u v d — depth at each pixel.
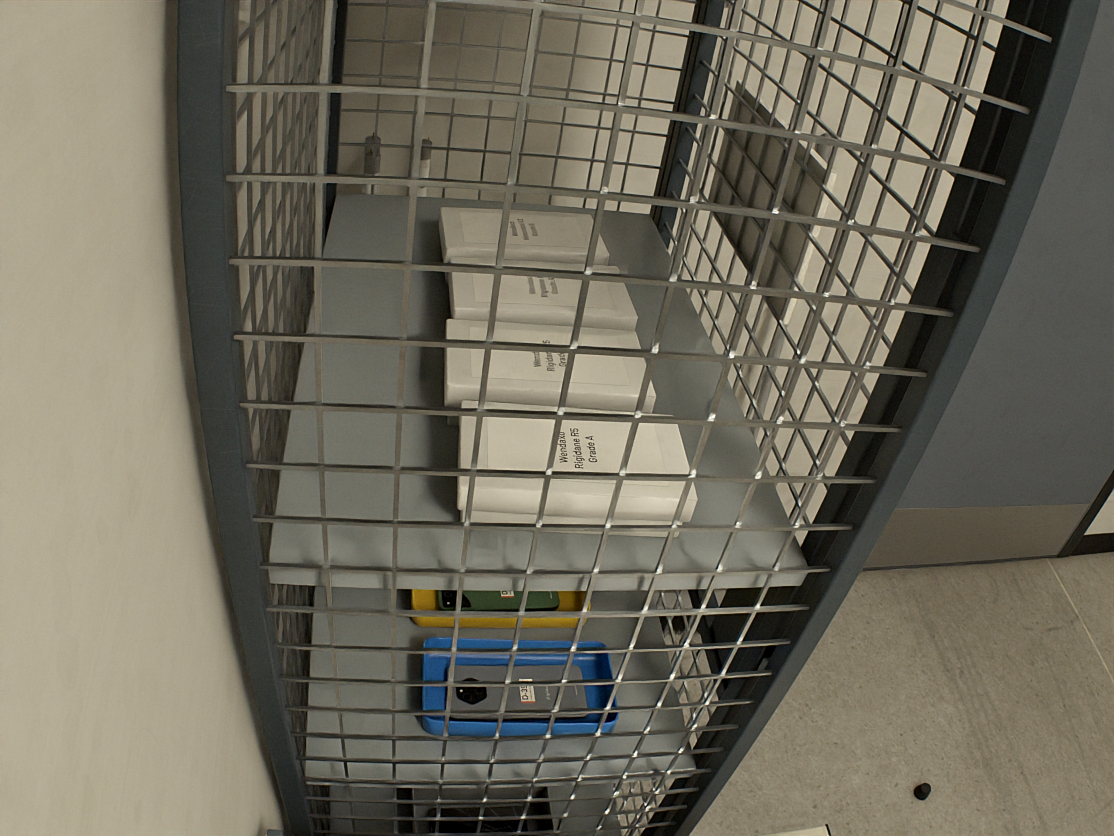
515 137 0.425
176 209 0.444
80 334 0.308
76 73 0.262
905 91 1.512
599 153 1.549
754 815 1.786
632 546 0.701
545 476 0.573
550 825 1.151
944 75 1.492
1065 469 2.313
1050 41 0.402
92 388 0.327
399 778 0.868
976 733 2.014
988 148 0.481
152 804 0.386
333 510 0.681
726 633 0.908
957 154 1.612
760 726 0.828
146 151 0.371
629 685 1.014
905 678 2.152
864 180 0.461
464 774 0.886
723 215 0.997
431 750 0.903
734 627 0.888
